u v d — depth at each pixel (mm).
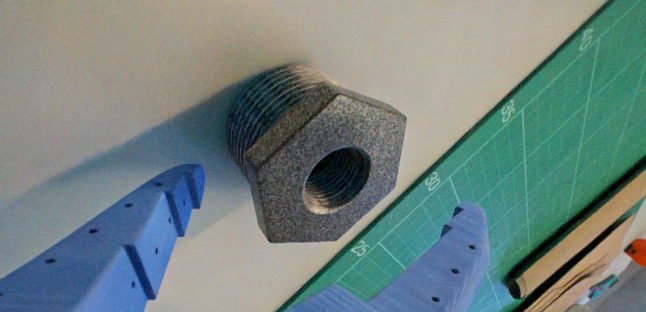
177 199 98
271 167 100
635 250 850
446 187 218
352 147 113
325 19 116
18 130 91
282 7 106
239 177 136
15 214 103
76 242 79
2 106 87
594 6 189
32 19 80
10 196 100
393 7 126
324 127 101
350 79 135
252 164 100
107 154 106
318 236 132
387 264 241
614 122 300
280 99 109
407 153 182
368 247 213
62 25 83
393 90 150
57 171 102
